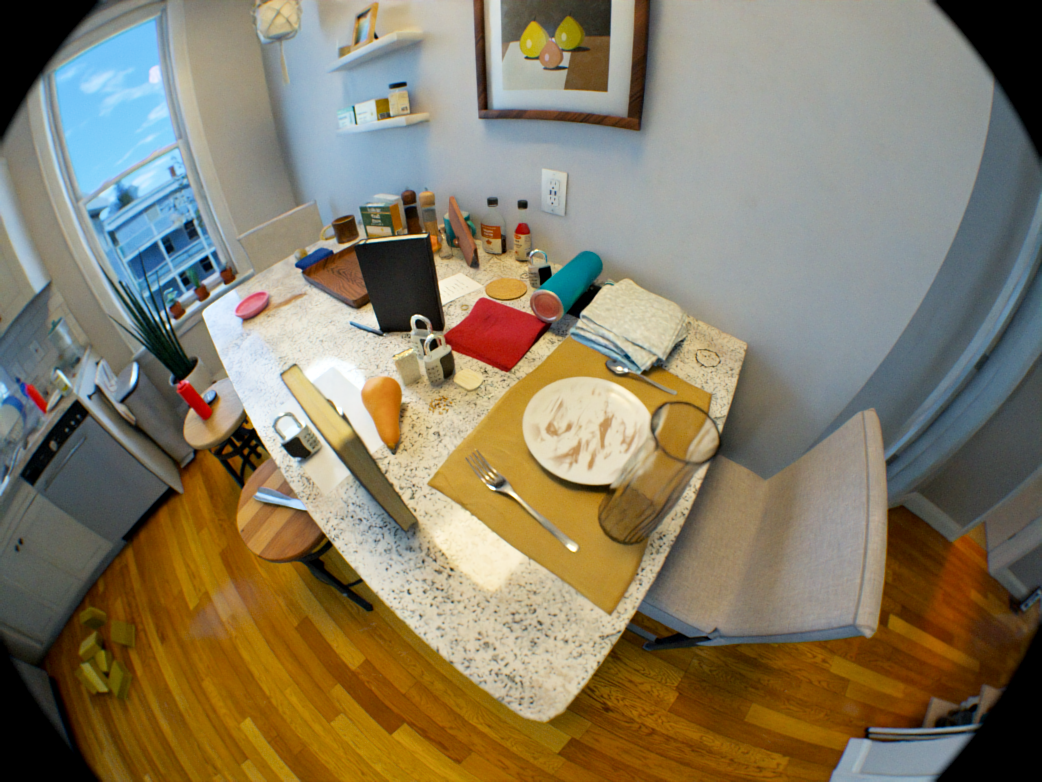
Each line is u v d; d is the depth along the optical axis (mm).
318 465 469
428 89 702
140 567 936
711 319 691
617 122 514
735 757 562
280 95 1065
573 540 397
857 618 218
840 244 397
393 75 715
